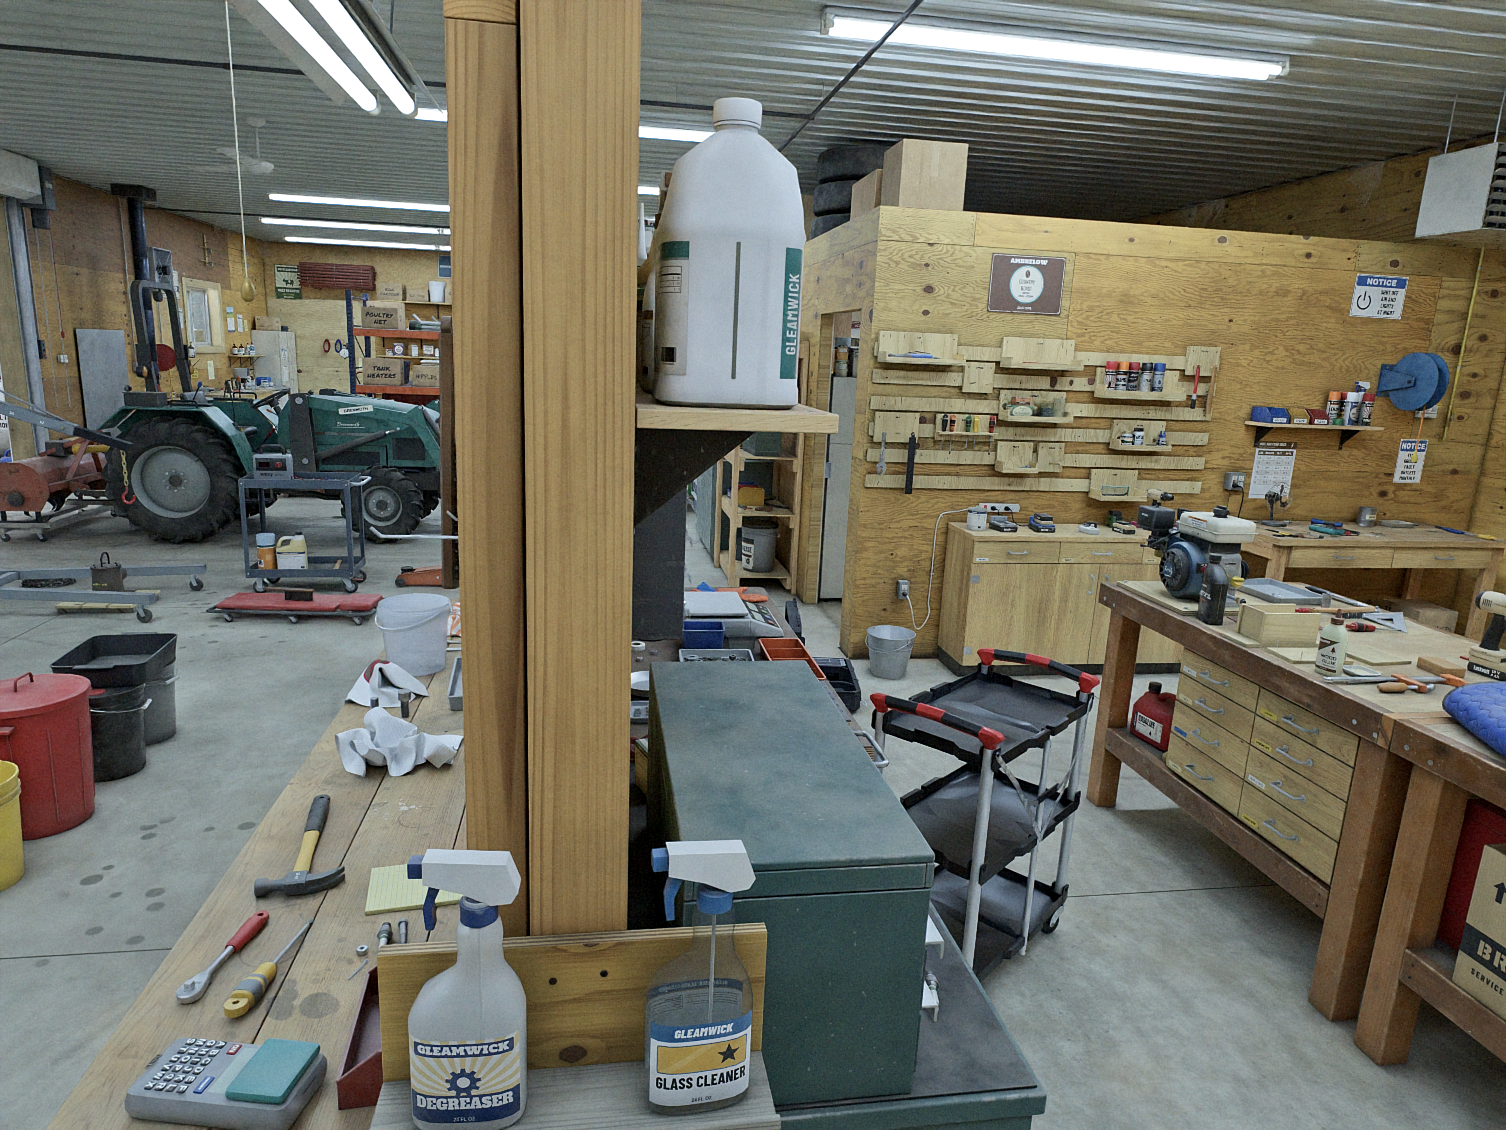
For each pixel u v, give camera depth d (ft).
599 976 3.026
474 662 2.889
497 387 2.716
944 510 18.102
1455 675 8.954
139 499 25.398
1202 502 18.958
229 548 25.633
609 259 2.593
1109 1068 7.967
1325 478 19.286
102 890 9.861
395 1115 2.856
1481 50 14.859
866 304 17.411
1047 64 16.473
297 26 5.678
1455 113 18.223
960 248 17.003
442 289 55.063
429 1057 2.722
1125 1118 7.442
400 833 5.616
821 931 3.347
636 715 7.484
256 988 4.115
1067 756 14.320
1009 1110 3.612
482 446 2.747
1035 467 17.777
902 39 14.650
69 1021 7.988
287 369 53.767
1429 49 14.757
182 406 25.389
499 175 2.590
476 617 2.859
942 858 8.349
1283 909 10.458
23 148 28.472
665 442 3.250
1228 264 17.895
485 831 3.021
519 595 2.864
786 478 24.594
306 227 46.287
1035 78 17.291
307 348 55.396
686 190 2.910
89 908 9.548
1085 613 17.619
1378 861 8.316
